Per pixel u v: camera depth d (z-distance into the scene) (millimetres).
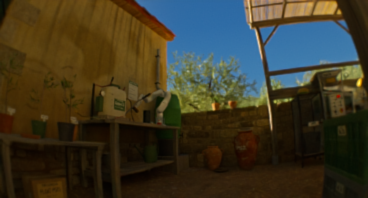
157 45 3818
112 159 1463
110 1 2454
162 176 2440
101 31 2271
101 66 2242
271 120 2713
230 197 1382
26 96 1208
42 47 1402
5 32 947
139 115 2936
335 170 606
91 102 1930
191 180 2164
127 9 2844
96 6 2174
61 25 1631
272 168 2319
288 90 2670
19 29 1109
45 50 1440
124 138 2501
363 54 228
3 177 791
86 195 1316
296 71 2665
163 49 4071
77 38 1866
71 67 1771
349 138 505
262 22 3116
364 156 355
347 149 530
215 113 3247
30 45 1258
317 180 1269
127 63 2791
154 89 3503
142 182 2057
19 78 1142
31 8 1207
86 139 1858
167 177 2376
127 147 2530
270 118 2733
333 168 635
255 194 1356
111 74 2418
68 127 1124
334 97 1904
